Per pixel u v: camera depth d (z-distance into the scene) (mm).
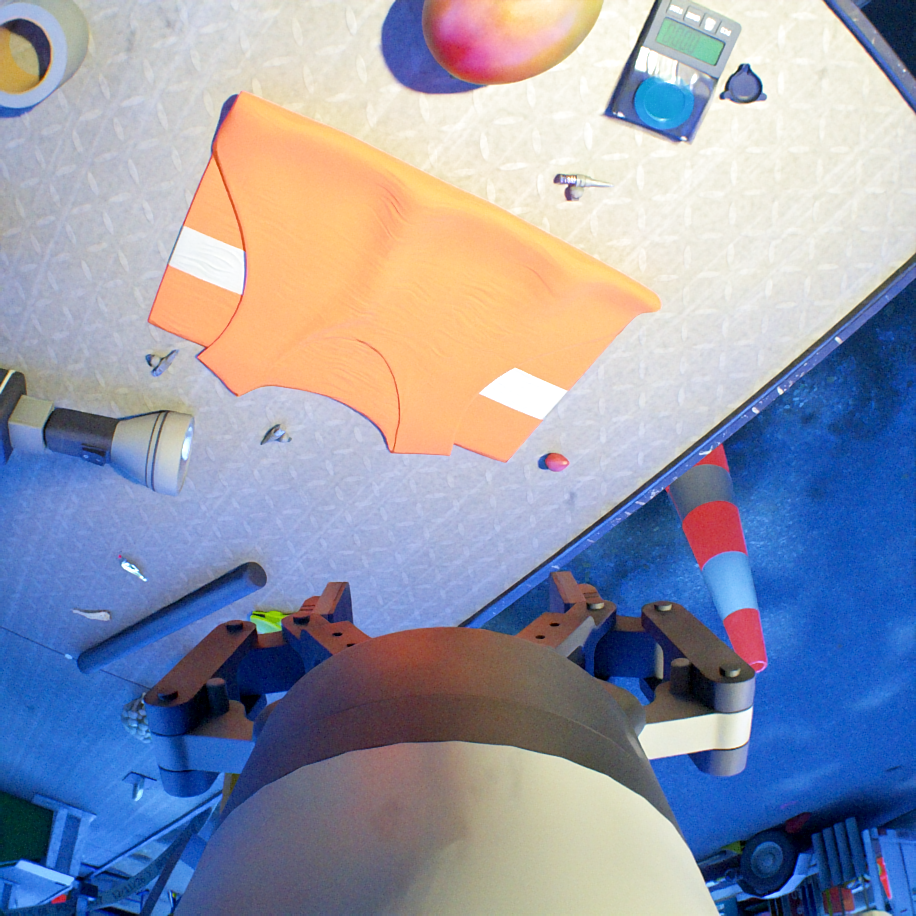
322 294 724
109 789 1733
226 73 568
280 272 704
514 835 69
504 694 104
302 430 861
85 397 813
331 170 620
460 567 1044
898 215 665
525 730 94
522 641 128
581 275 679
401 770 82
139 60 549
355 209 659
